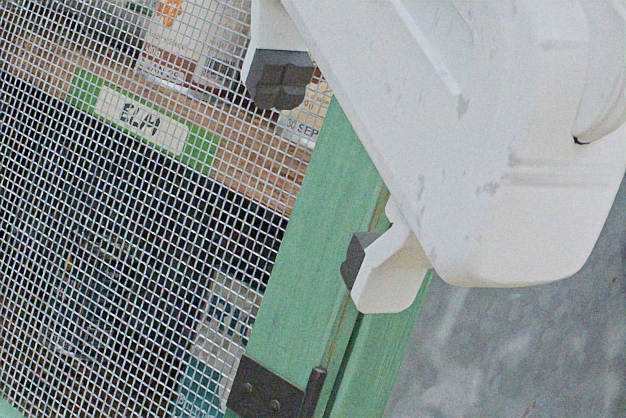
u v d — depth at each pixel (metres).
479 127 0.319
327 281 0.731
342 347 0.741
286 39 0.449
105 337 1.339
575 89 0.309
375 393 0.773
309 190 0.744
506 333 0.877
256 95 0.446
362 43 0.366
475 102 0.321
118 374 1.329
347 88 0.372
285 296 0.745
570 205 0.326
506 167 0.312
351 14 0.371
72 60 0.965
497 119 0.313
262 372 0.746
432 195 0.335
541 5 0.305
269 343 0.748
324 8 0.384
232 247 1.430
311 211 0.742
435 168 0.335
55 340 1.322
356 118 0.368
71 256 1.318
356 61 0.368
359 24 0.367
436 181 0.334
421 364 0.815
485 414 0.891
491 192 0.316
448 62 0.335
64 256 1.327
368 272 0.381
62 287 1.321
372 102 0.360
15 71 0.977
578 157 0.319
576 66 0.307
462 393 0.861
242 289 1.142
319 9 0.387
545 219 0.325
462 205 0.324
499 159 0.313
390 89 0.353
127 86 0.933
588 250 0.339
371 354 0.758
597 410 1.011
